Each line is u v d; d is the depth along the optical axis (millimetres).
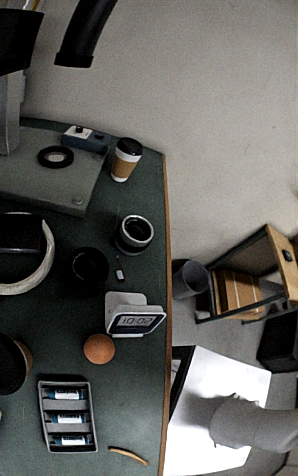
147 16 169
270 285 1760
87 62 166
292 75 223
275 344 1302
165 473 204
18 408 149
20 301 227
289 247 914
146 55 294
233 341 1373
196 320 1318
